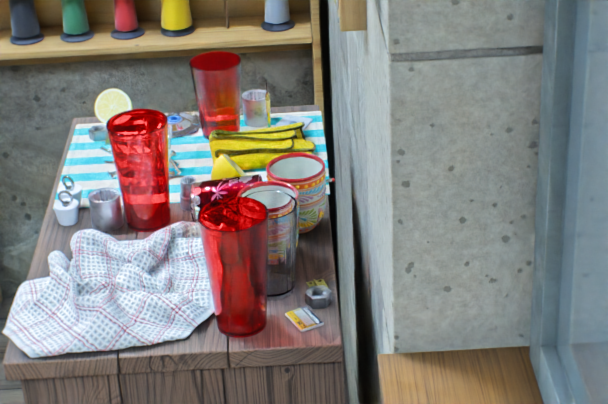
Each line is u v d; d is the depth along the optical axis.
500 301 1.370
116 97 2.193
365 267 1.964
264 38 3.064
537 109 1.263
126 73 3.287
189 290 1.733
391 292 1.372
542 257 1.257
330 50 3.057
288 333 1.654
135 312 1.678
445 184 1.299
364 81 1.710
